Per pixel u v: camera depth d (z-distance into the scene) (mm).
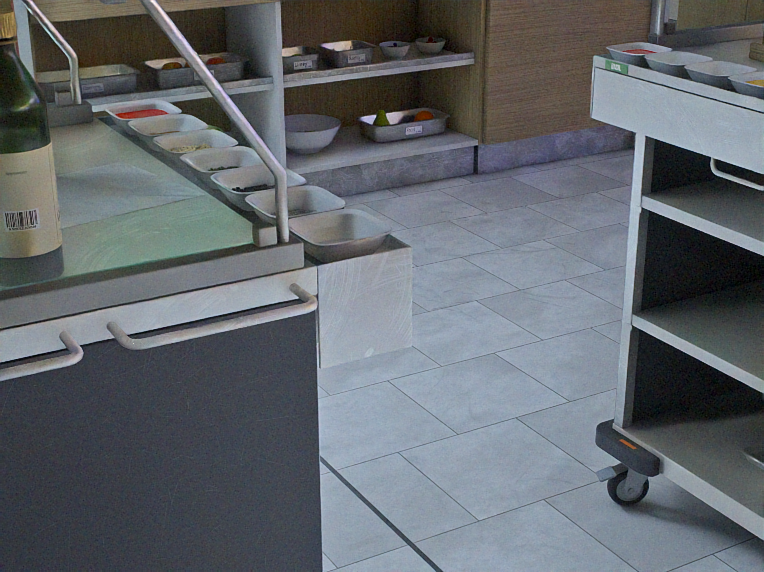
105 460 1061
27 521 1042
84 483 1058
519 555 2179
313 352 1134
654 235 2180
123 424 1058
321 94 4382
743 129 1744
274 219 1196
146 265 1039
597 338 3050
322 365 1144
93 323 1013
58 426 1027
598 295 3313
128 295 1022
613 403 2723
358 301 1141
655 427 2296
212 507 1134
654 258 2199
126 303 1026
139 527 1101
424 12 4440
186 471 1106
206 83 1005
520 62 4252
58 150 1474
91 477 1059
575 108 4443
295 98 4334
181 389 1076
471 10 4176
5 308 972
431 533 2245
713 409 2363
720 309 2222
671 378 2328
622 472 2299
